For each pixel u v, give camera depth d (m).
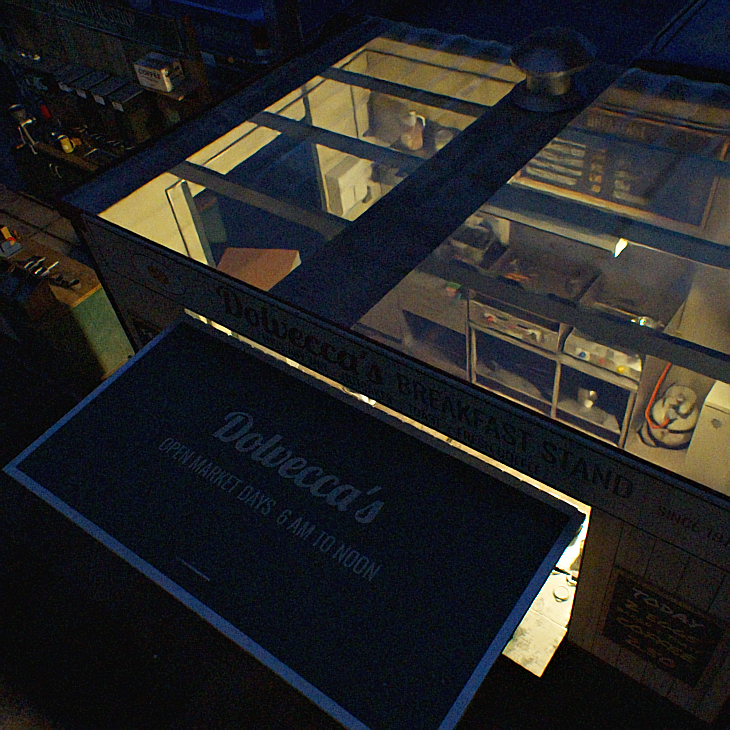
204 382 3.531
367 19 5.211
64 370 6.124
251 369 3.543
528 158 3.848
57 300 5.866
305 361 3.391
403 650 2.604
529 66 3.993
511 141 3.941
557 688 4.136
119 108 6.394
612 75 4.362
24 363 6.768
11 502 5.744
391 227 3.544
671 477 2.434
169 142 4.243
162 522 3.070
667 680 3.338
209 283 3.459
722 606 2.740
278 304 3.207
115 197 3.925
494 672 4.510
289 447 3.222
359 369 3.148
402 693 2.515
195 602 2.821
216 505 3.086
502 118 4.149
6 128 9.736
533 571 2.721
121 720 4.564
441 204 3.606
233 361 3.592
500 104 4.220
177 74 6.030
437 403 2.955
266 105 4.495
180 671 4.721
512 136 3.974
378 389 3.161
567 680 3.987
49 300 5.811
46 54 7.157
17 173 8.976
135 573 5.217
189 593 2.853
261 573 2.863
